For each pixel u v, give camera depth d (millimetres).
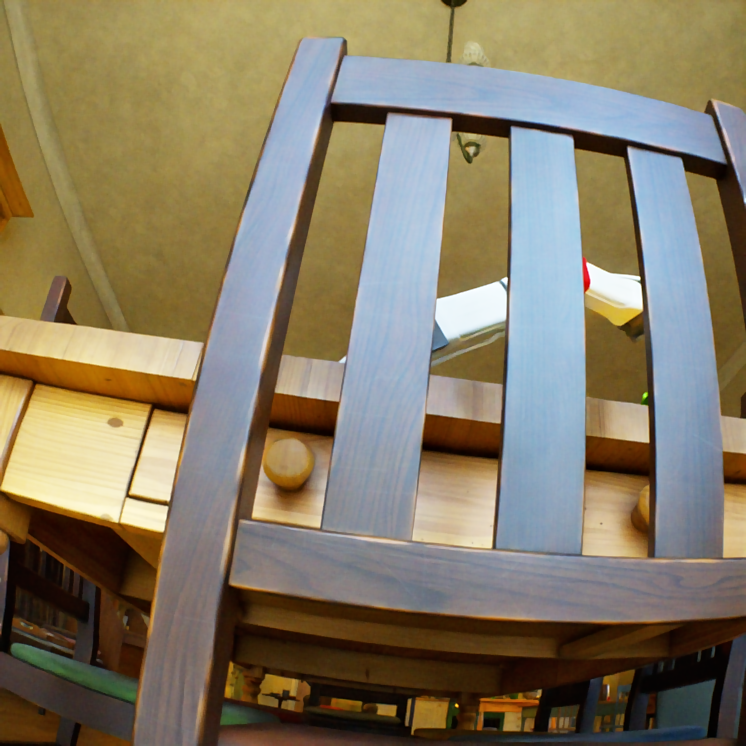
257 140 3021
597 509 495
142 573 922
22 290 3152
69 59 2558
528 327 390
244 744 315
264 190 418
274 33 2461
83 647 1017
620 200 3041
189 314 4436
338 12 2346
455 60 2500
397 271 407
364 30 2417
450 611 318
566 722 9317
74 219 3595
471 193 3173
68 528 715
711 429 361
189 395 498
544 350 384
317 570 327
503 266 3619
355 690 2459
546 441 360
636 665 1007
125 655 3997
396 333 389
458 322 715
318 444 511
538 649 902
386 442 361
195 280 4083
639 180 441
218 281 4067
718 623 768
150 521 465
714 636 767
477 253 3556
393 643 899
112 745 2420
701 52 2165
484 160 2972
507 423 365
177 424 510
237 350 371
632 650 901
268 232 404
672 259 412
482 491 498
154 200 3457
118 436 501
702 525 337
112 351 484
